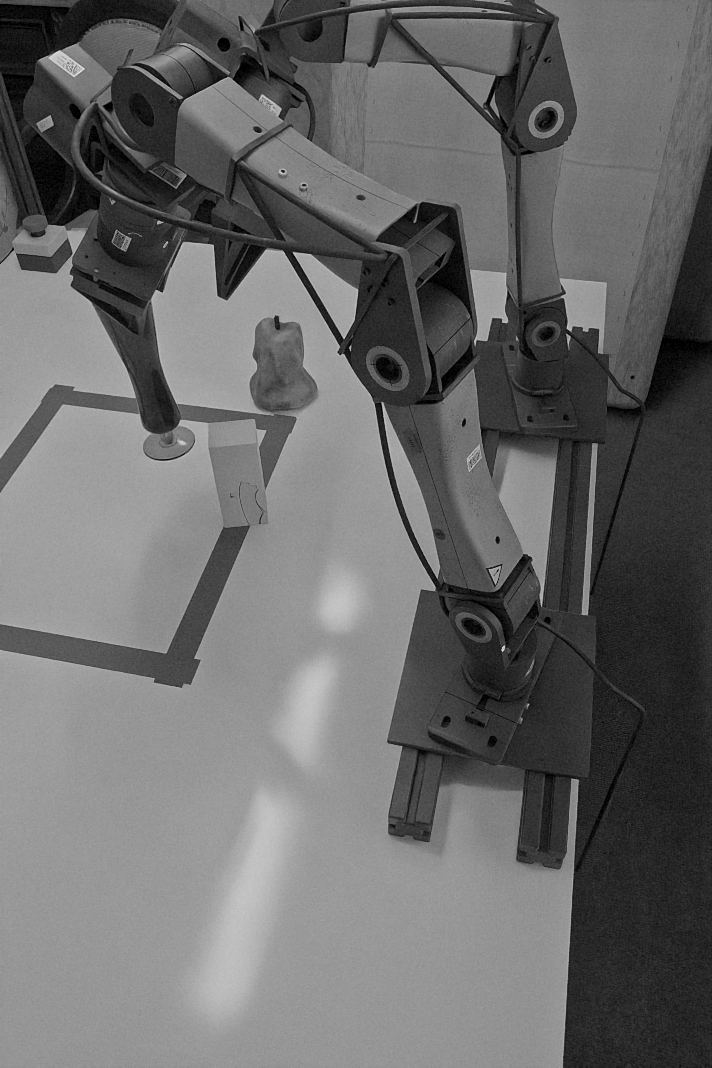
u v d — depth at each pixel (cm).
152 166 65.7
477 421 69.0
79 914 76.5
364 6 69.9
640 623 184.2
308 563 103.5
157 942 74.7
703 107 183.9
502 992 71.4
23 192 152.0
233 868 78.9
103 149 65.8
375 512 108.9
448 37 80.5
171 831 81.4
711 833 153.0
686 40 178.4
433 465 67.6
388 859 79.1
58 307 142.2
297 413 122.4
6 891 78.0
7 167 149.1
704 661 177.4
